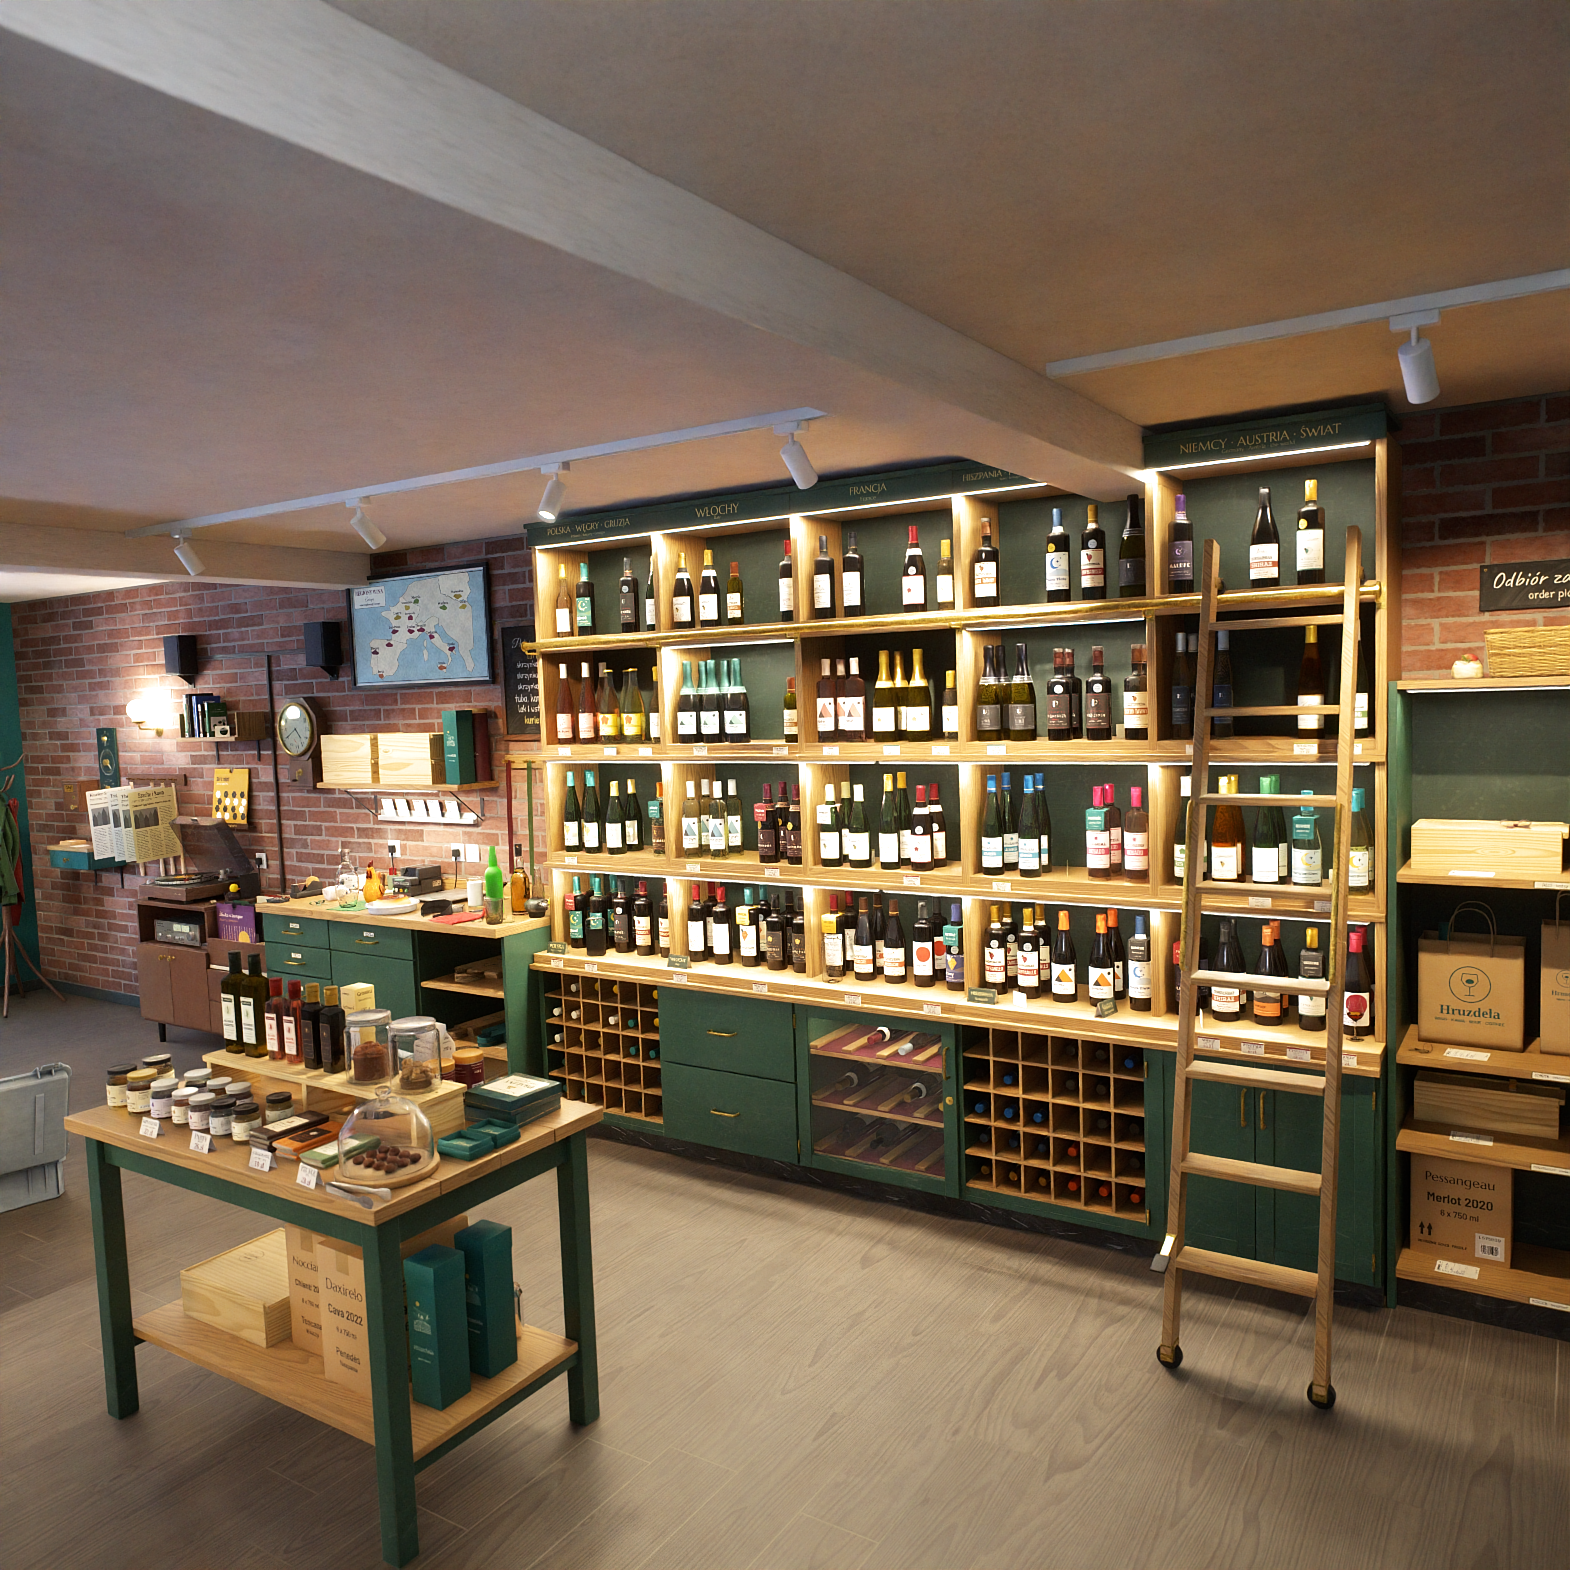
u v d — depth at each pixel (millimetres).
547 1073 5191
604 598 5326
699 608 4980
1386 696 3422
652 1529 2705
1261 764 3918
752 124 1623
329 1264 2903
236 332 2441
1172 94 1582
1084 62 1491
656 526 4719
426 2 1312
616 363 2772
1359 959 3569
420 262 1636
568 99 1537
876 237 2050
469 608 5768
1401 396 3406
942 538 4446
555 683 5197
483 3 1318
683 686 4802
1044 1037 4188
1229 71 1527
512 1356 2982
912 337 2437
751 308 1970
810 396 2470
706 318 1928
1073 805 4265
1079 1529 2656
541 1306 3713
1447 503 3583
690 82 1505
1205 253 2186
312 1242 3028
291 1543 2703
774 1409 3139
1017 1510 2724
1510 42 1481
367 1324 2594
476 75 1470
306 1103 3052
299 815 6613
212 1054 3278
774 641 4497
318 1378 2951
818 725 4467
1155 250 2161
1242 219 2028
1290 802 3258
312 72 1291
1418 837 3491
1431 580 3622
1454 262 2285
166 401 2965
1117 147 1735
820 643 4550
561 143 1603
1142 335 2699
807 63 1470
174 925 6635
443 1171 2696
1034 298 2409
